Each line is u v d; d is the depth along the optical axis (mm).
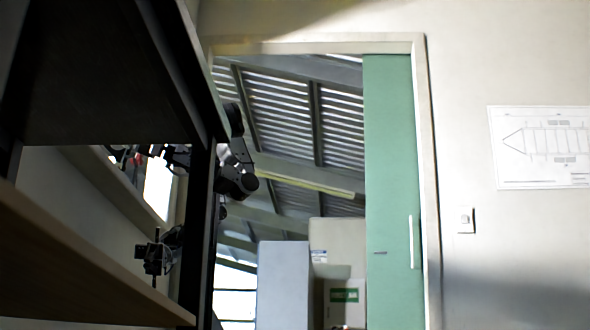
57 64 916
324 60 6044
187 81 964
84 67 925
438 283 2420
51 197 1449
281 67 6088
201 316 1022
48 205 1432
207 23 3015
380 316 2511
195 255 1047
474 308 2379
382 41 2891
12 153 1155
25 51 879
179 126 1118
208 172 1107
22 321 1278
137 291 712
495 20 2913
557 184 2553
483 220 2521
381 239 2642
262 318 5043
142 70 934
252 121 7946
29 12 787
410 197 2708
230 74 7072
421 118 2715
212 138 1134
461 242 2491
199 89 988
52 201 1454
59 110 1063
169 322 965
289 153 8814
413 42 2876
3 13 396
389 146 2812
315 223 6635
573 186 2543
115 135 1160
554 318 2334
